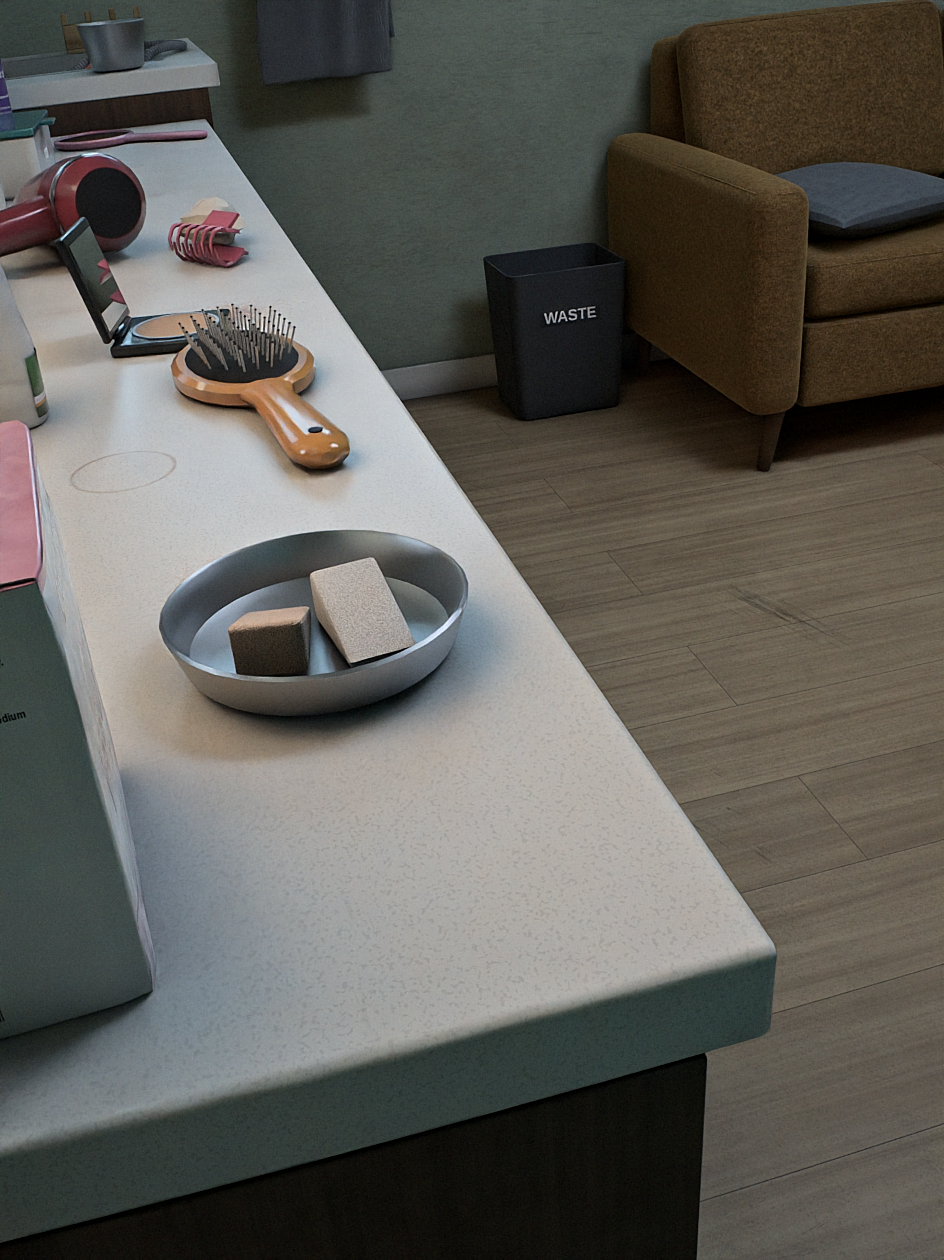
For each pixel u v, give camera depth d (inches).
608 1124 13.29
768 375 91.95
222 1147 11.84
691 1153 13.97
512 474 101.31
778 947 53.99
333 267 111.26
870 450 100.83
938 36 105.99
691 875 13.72
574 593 83.13
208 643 18.64
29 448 12.91
